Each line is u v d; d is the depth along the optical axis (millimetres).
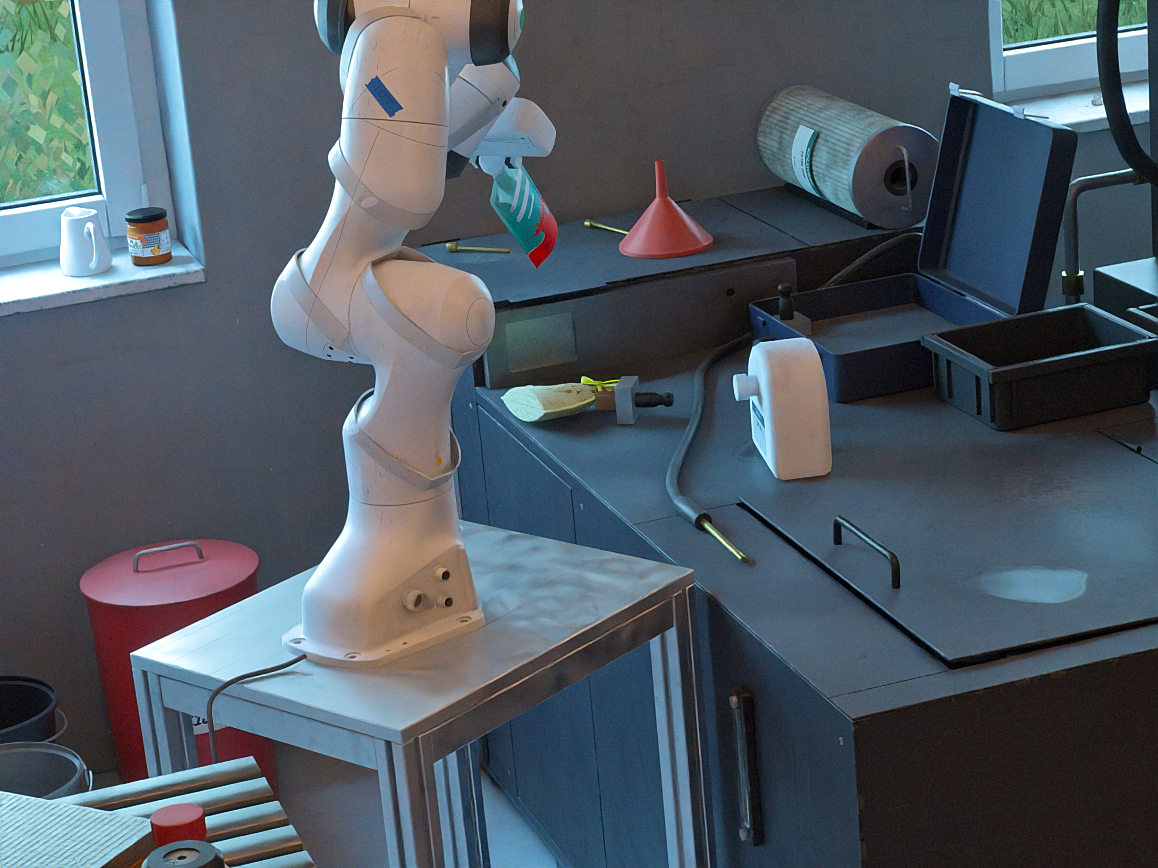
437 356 2736
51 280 4194
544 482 3492
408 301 2733
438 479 2818
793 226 3957
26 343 4150
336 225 2777
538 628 2843
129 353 4207
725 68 4400
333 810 4183
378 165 2752
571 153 4354
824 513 3126
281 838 2177
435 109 2767
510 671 2746
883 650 2761
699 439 3441
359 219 2770
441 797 3289
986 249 3731
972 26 4523
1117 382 3394
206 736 3994
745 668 2883
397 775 2654
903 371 3536
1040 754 2697
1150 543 2964
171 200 4368
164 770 2900
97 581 4008
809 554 3241
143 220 4198
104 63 4251
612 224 4063
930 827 2678
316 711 2704
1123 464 3215
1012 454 3276
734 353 3778
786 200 4109
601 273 3804
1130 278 4014
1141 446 3271
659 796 3265
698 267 3798
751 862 2982
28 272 4255
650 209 3887
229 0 4108
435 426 2814
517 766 3901
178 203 4335
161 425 4256
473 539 3112
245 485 4328
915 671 2705
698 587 2982
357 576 2811
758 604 2907
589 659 2846
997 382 3326
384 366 2767
